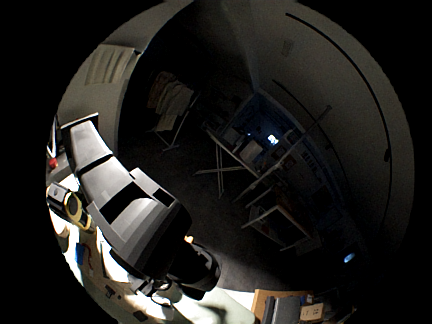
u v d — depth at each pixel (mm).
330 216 3778
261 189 3566
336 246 2254
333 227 3141
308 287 1236
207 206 1667
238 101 3106
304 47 304
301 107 1725
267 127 7522
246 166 1523
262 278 1146
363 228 1308
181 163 1934
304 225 1526
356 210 1792
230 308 193
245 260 1303
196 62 2577
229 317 148
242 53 857
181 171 1801
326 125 1372
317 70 498
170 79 1293
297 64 655
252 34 453
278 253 1810
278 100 2445
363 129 474
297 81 1023
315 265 2251
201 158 2507
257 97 3375
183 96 1320
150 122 2038
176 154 2000
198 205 1565
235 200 2043
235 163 3632
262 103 4130
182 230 68
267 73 1428
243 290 860
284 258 1779
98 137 50
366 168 741
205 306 170
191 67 2622
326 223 3754
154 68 937
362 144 634
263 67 1284
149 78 1054
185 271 69
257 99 3633
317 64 412
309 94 1083
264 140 8039
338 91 494
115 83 172
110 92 204
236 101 3125
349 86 286
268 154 3464
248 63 1097
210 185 2070
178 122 3038
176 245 58
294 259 1929
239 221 1877
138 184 59
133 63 185
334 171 2598
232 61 1679
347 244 1815
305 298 367
